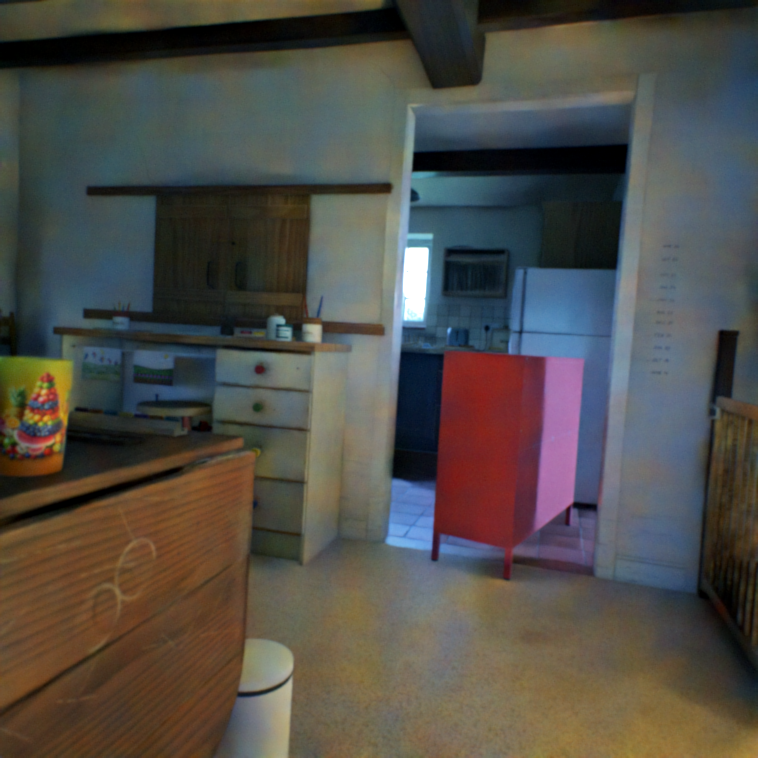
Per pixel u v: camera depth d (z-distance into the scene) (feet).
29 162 10.713
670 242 7.922
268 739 3.748
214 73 9.660
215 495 2.933
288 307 9.347
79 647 2.145
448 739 4.685
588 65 8.126
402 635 6.290
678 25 7.819
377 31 8.056
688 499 7.972
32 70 10.618
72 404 9.238
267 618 6.488
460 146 13.139
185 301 9.846
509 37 8.393
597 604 7.407
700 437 7.906
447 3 6.563
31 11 8.742
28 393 2.147
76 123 10.414
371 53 8.941
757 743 4.929
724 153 7.721
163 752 2.691
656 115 7.919
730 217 7.725
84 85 10.340
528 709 5.144
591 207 13.510
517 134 12.236
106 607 2.260
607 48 8.055
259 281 9.468
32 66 9.886
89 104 10.327
